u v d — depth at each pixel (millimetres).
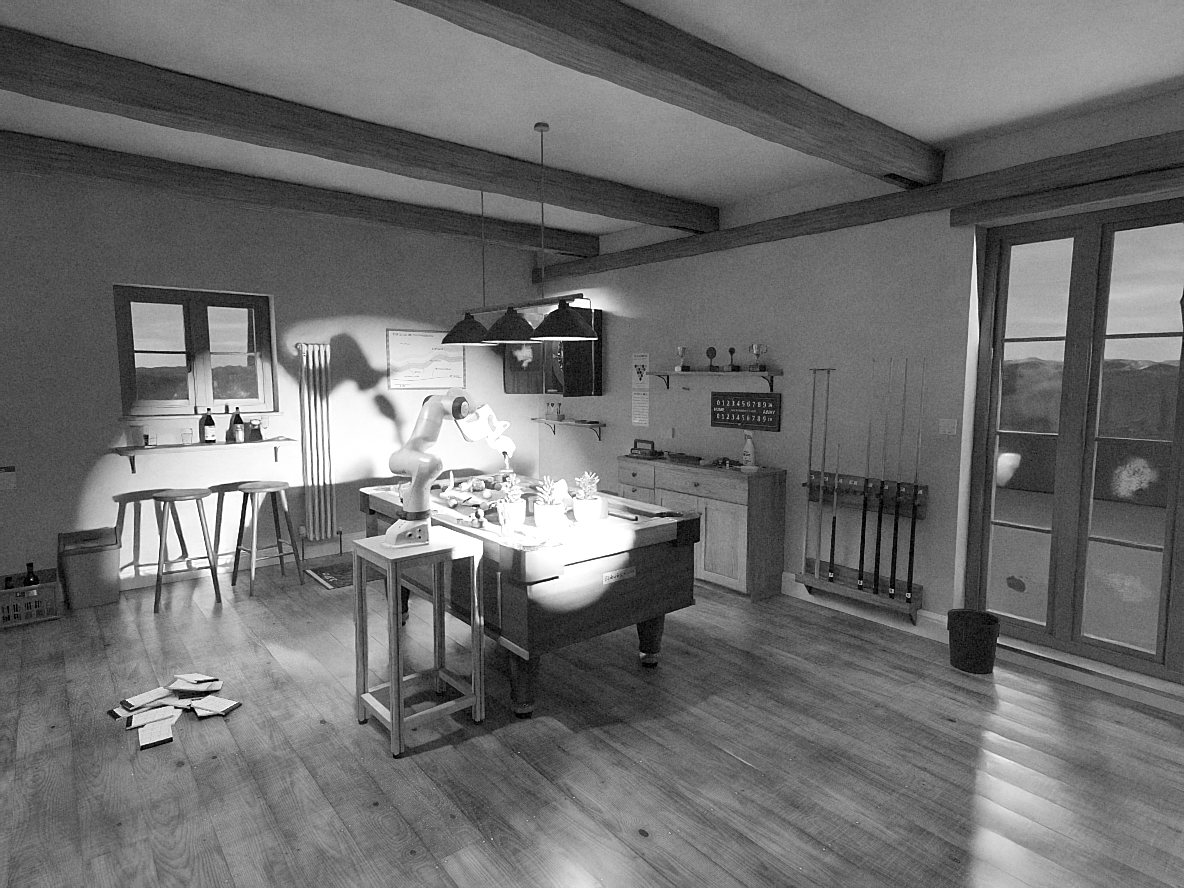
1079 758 2755
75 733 2932
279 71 2782
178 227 4850
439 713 2819
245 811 2402
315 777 2592
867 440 4092
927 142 3613
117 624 4161
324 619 4213
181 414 5061
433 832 2283
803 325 4476
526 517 3517
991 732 2934
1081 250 3414
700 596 4640
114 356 4673
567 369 5765
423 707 3114
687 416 5335
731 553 4543
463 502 3846
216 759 2720
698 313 5181
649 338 5616
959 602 3898
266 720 3012
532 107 3119
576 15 2112
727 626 4099
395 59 2659
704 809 2401
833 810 2404
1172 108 3017
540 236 5633
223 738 2872
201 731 2929
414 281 5994
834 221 4192
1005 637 3757
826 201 4297
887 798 2475
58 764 2708
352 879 2082
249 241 5140
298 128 3094
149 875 2116
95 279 4579
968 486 3858
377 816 2366
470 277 6343
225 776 2607
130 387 4884
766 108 2741
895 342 4005
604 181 4258
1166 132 3035
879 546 4050
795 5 2268
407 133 3425
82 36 2536
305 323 5437
